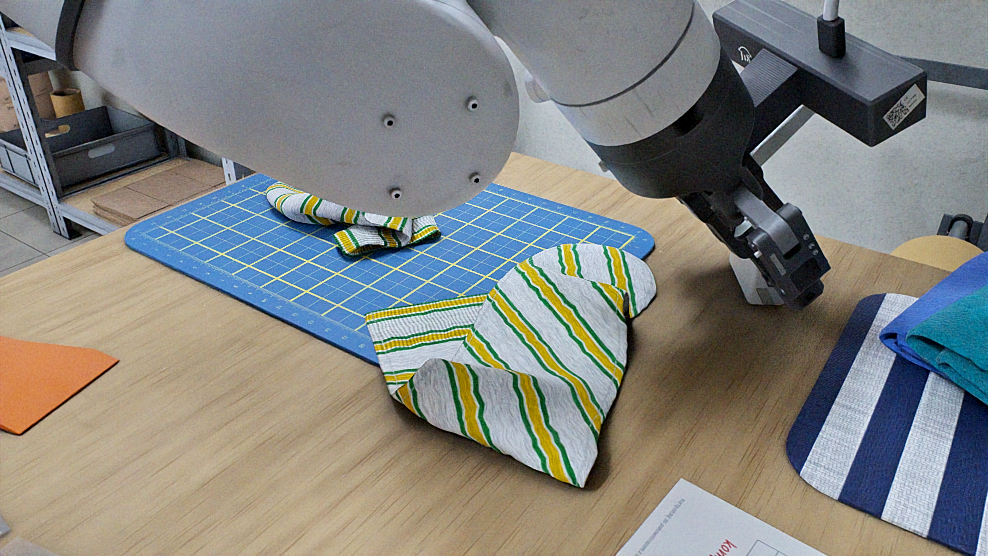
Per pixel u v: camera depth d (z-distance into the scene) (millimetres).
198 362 404
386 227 499
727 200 368
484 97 246
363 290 461
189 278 475
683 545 308
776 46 383
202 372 397
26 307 445
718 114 341
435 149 247
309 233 521
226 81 215
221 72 213
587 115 334
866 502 327
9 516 316
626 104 323
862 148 1437
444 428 355
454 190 262
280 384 390
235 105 220
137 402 376
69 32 209
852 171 1464
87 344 416
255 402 378
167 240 510
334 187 249
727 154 354
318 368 401
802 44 376
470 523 316
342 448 352
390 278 473
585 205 571
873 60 350
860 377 399
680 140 340
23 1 212
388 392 386
